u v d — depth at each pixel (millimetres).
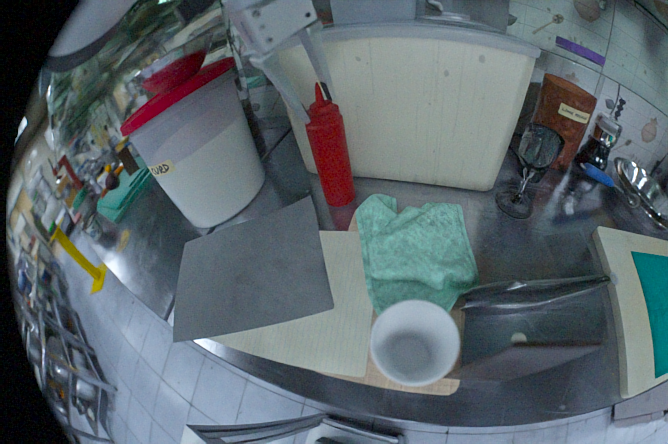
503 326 273
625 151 495
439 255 297
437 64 260
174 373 852
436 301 295
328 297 306
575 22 294
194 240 374
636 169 432
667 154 402
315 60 222
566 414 182
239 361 247
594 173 346
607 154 403
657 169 467
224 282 319
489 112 298
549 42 370
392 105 324
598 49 317
